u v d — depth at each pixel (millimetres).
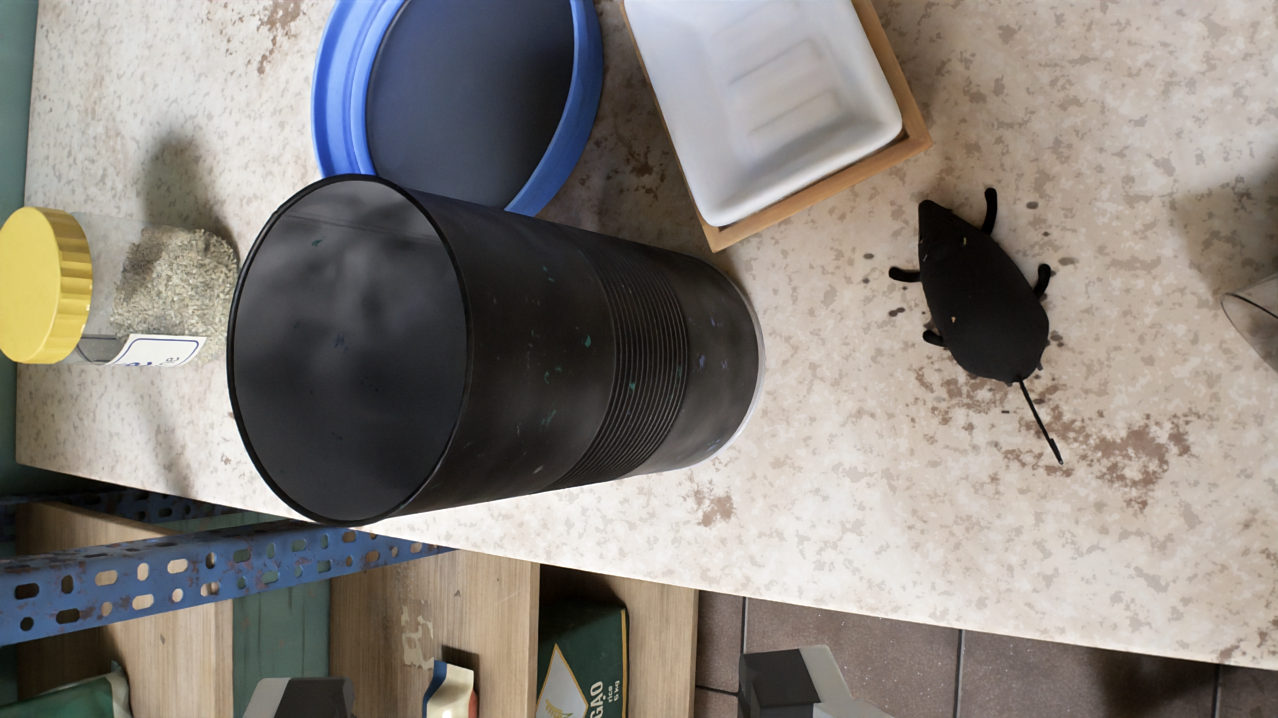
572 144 452
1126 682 1082
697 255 436
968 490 371
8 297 525
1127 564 340
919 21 384
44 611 517
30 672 751
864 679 1250
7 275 526
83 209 712
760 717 142
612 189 460
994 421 367
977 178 371
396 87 531
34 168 756
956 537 373
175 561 640
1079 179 351
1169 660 1058
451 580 976
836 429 400
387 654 1022
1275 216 316
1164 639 332
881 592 389
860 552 394
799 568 408
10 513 769
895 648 1230
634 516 451
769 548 415
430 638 990
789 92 390
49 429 733
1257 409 318
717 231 391
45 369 738
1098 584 345
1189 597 328
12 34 755
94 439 697
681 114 389
